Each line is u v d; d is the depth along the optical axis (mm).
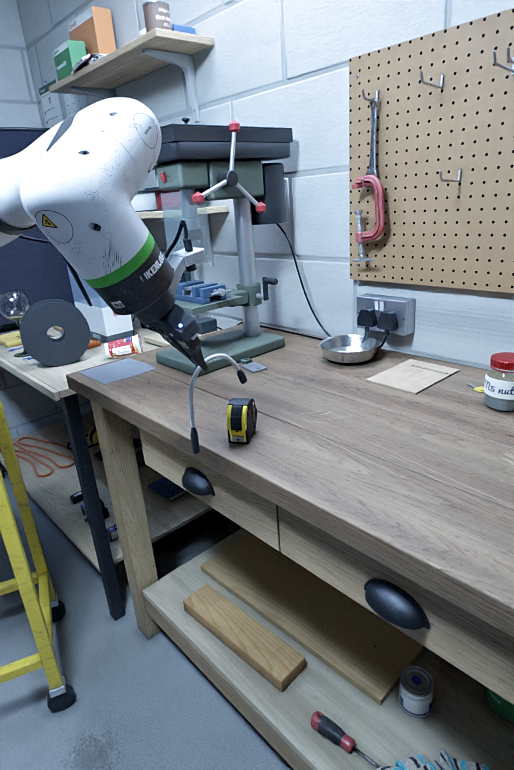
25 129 1860
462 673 1180
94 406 1320
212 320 1697
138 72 1665
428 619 641
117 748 1269
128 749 1265
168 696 1393
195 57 1514
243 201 1271
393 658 1211
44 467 2278
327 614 1351
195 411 1011
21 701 1411
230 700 1244
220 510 971
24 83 2345
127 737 1294
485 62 922
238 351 1278
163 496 1953
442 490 691
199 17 1454
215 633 1323
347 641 1266
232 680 1207
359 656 1223
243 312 1386
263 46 1314
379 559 619
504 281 1011
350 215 1239
